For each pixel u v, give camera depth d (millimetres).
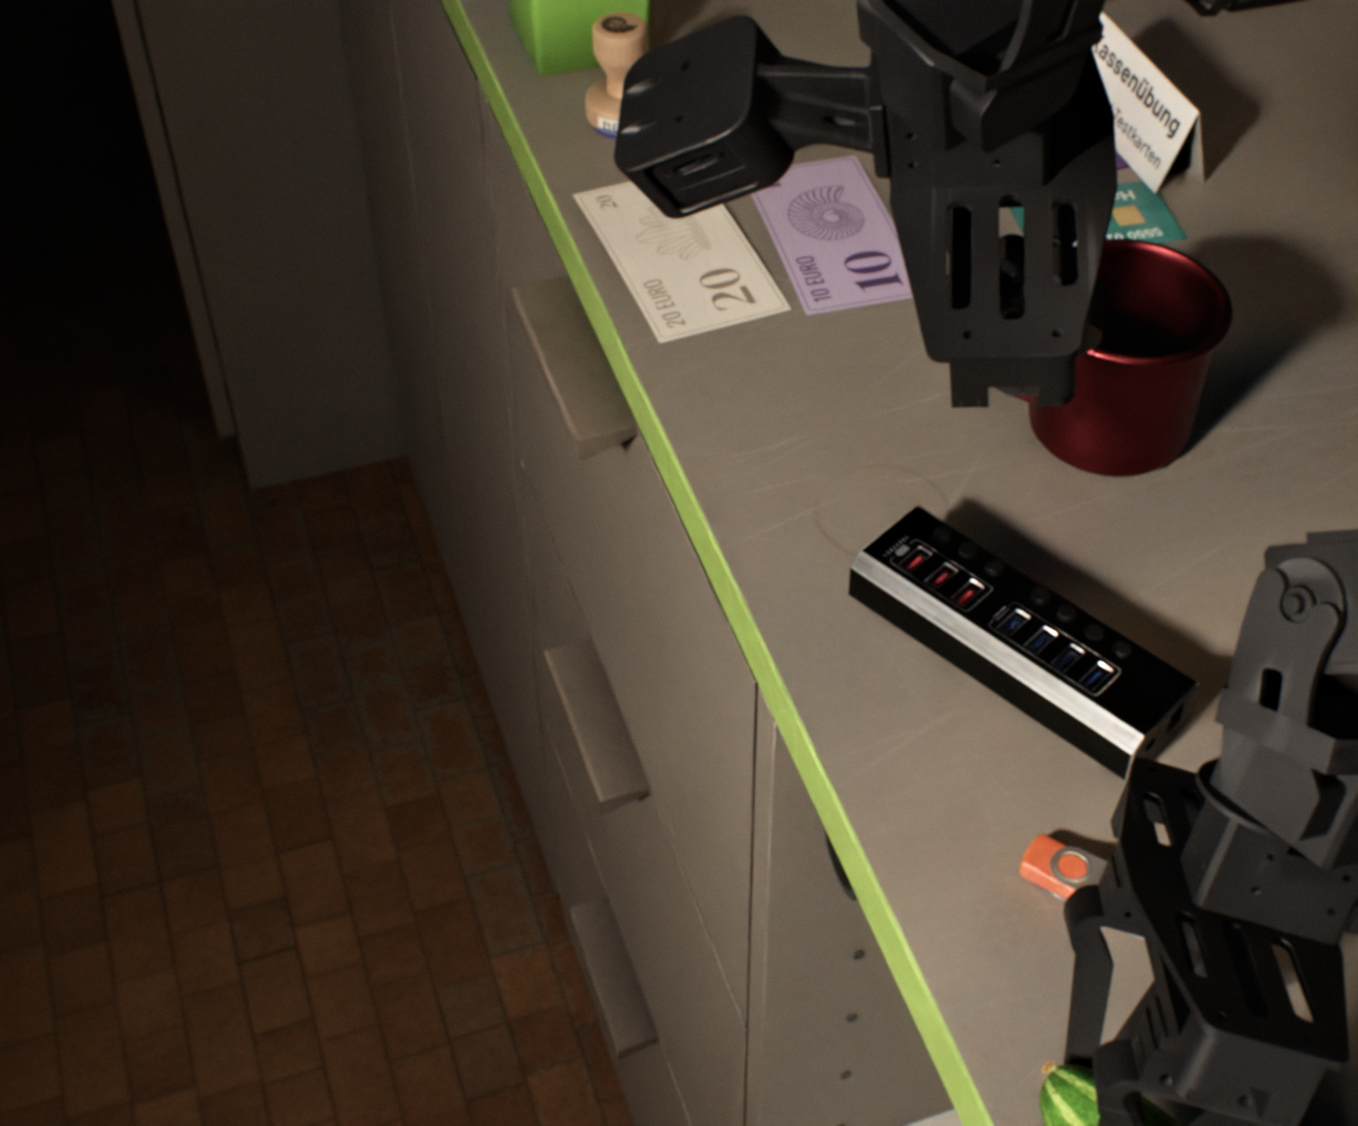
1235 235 1050
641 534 1030
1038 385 544
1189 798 648
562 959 1818
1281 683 572
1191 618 854
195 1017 1764
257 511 2215
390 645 2081
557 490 1263
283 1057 1739
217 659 2060
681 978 1248
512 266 1225
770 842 911
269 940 1823
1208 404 953
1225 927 577
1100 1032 645
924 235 559
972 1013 714
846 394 950
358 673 2052
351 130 1958
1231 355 980
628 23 1066
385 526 2204
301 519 2208
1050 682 792
